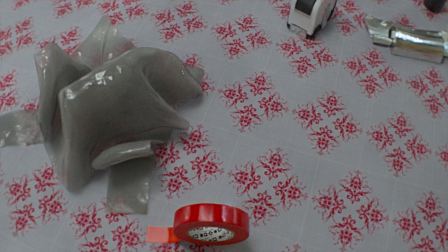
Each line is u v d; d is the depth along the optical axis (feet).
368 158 1.314
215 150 1.321
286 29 1.658
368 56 1.587
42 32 1.634
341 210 1.207
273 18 1.695
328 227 1.176
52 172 1.255
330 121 1.397
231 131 1.364
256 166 1.291
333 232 1.166
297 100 1.446
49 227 1.147
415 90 1.493
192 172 1.274
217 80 1.489
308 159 1.309
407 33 1.562
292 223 1.183
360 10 1.756
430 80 1.527
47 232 1.138
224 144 1.335
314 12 1.504
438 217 1.189
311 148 1.333
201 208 0.990
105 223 1.166
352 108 1.432
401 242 1.144
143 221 1.175
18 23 1.672
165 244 1.137
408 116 1.419
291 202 1.222
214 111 1.409
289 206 1.214
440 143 1.353
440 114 1.429
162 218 1.183
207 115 1.399
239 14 1.703
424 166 1.298
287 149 1.329
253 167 1.289
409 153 1.328
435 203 1.218
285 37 1.630
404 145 1.346
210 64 1.533
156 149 1.318
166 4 1.735
